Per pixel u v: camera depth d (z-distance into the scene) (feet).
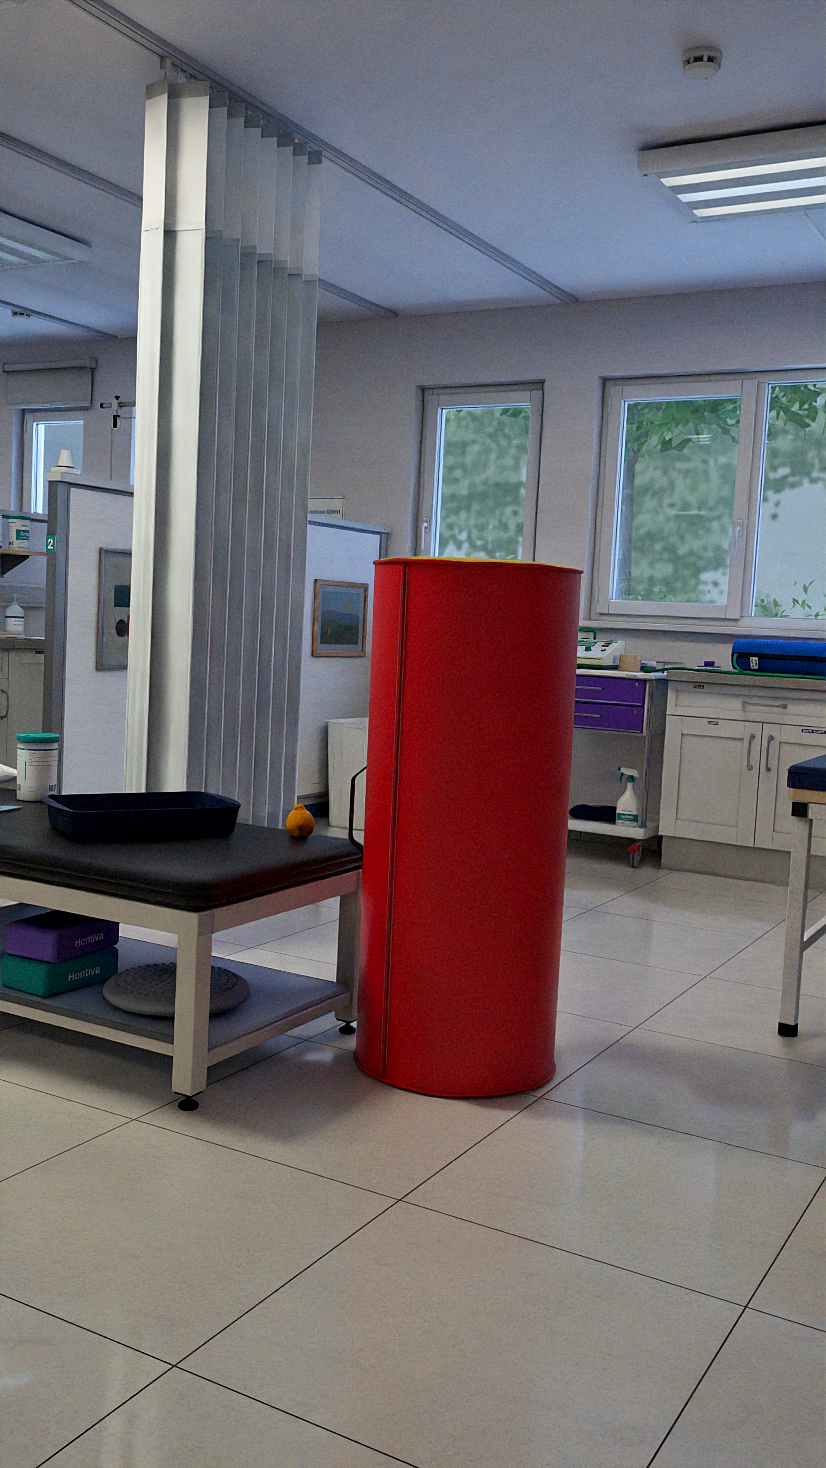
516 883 8.937
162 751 12.251
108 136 13.812
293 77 12.043
